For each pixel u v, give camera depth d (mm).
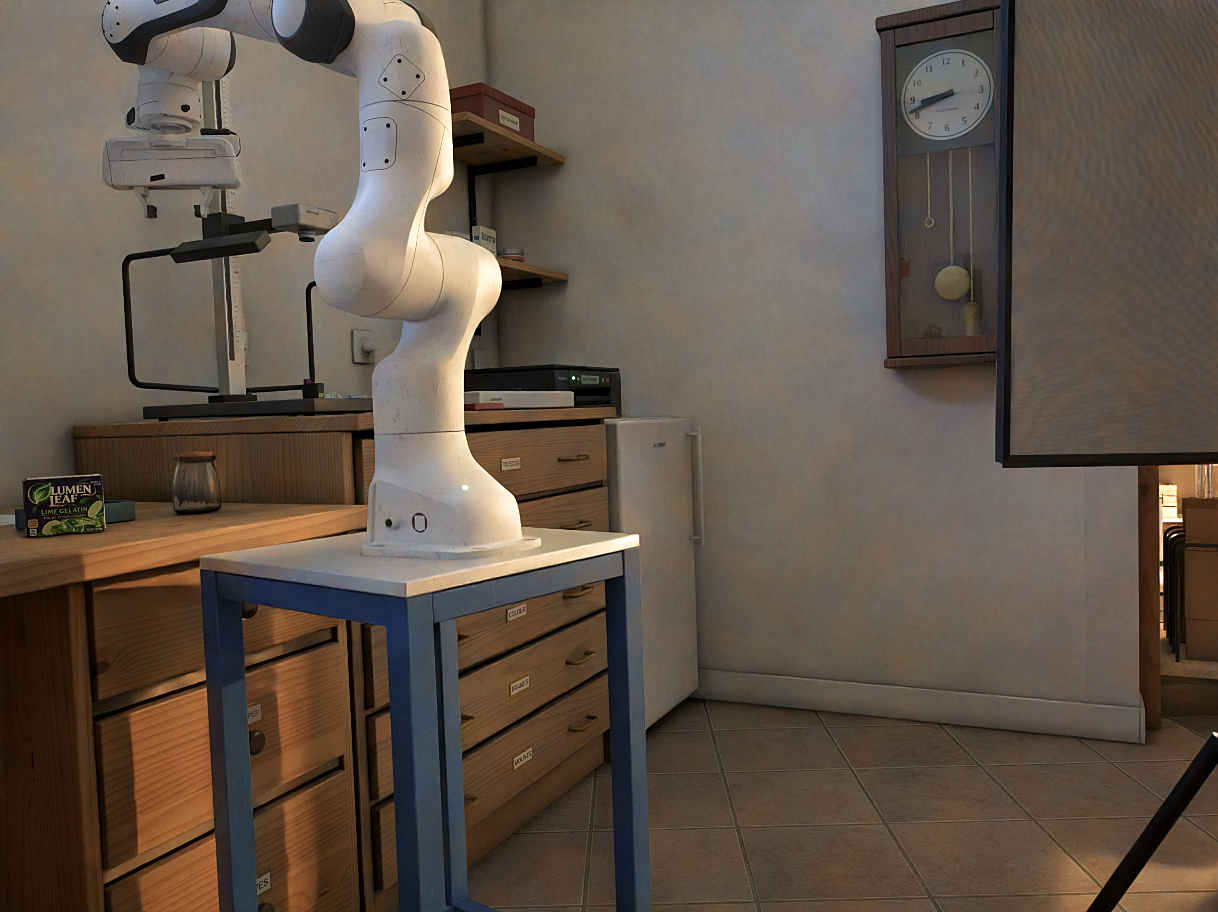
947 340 2412
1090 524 2435
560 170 3013
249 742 1284
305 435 1558
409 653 947
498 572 1042
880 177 2602
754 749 2465
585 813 2109
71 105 1809
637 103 2889
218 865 1195
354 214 1117
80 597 1108
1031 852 1857
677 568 2718
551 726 2093
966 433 2548
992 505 2531
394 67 1129
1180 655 2615
